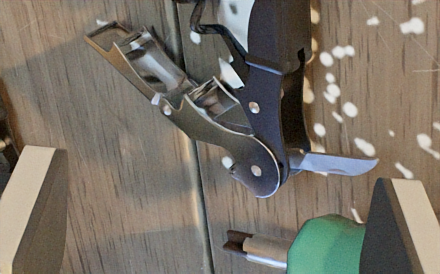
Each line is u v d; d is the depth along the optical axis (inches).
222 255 11.93
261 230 11.16
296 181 10.32
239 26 9.70
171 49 10.74
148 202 12.53
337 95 9.31
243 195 11.06
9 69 13.25
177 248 12.60
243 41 9.77
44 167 5.52
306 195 10.33
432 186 9.06
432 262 4.96
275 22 8.57
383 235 5.62
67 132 13.04
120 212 13.13
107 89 11.91
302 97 9.44
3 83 13.55
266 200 10.82
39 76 12.82
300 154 9.52
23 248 4.70
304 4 8.71
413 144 8.96
